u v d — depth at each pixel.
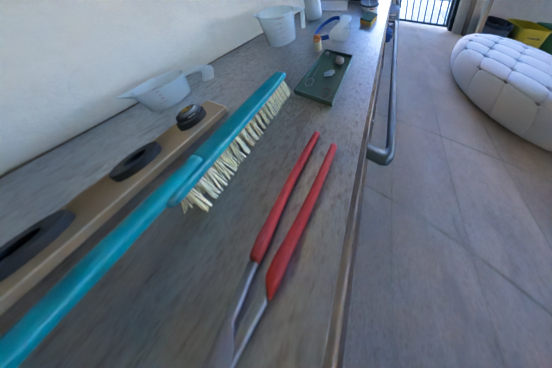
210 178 0.209
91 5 0.277
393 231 0.623
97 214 0.196
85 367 0.151
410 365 0.485
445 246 0.607
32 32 0.250
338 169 0.218
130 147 0.259
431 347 0.499
